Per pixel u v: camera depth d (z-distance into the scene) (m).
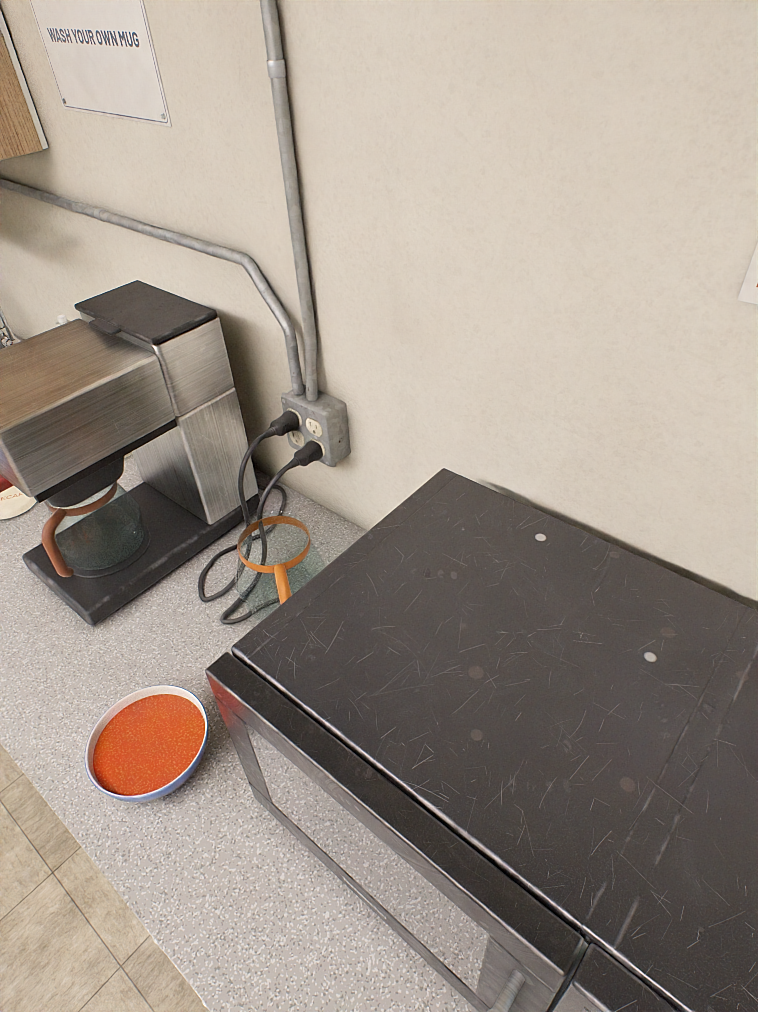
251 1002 0.640
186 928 0.691
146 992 1.394
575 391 0.707
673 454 0.670
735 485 0.643
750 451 0.615
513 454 0.818
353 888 0.684
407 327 0.820
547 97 0.563
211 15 0.757
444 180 0.673
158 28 0.824
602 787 0.498
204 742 0.779
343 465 1.088
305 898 0.707
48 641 0.991
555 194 0.604
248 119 0.807
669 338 0.607
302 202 0.823
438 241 0.719
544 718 0.544
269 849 0.748
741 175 0.501
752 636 0.597
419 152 0.674
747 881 0.445
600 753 0.519
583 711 0.547
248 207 0.895
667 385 0.634
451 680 0.576
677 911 0.433
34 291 1.566
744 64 0.464
